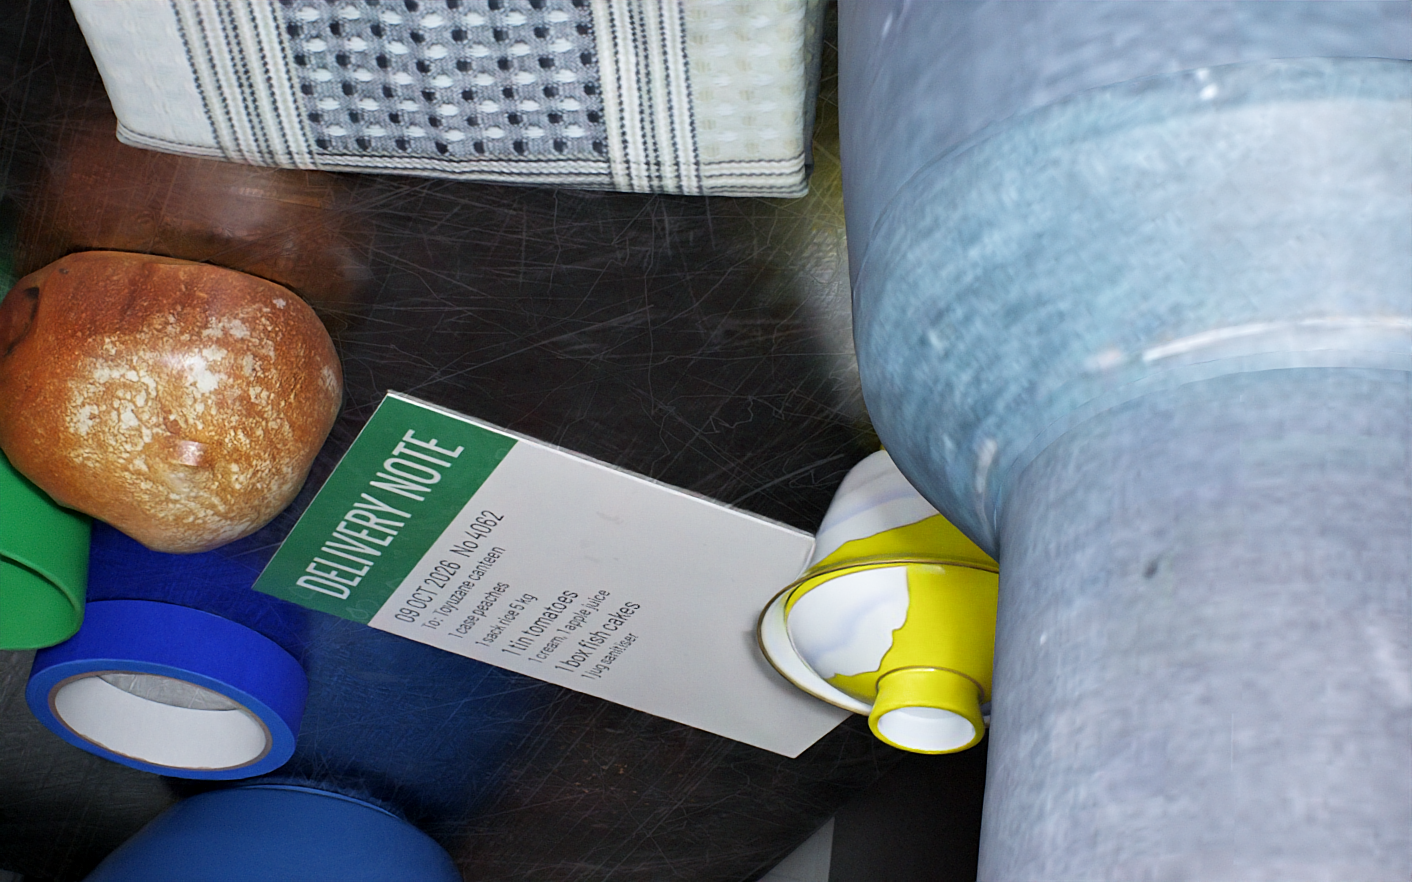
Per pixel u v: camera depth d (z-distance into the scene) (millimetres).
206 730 946
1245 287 311
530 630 861
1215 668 292
